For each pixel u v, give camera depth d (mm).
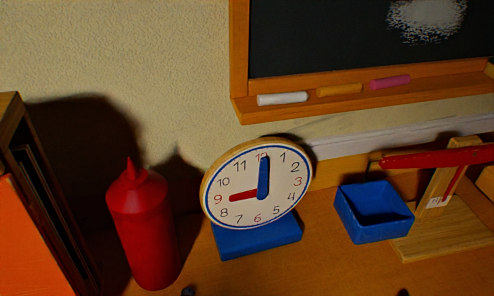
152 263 472
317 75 506
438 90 516
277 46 467
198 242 591
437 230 605
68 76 428
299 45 475
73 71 426
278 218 605
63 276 359
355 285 534
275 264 561
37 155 344
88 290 442
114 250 572
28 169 330
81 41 407
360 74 525
